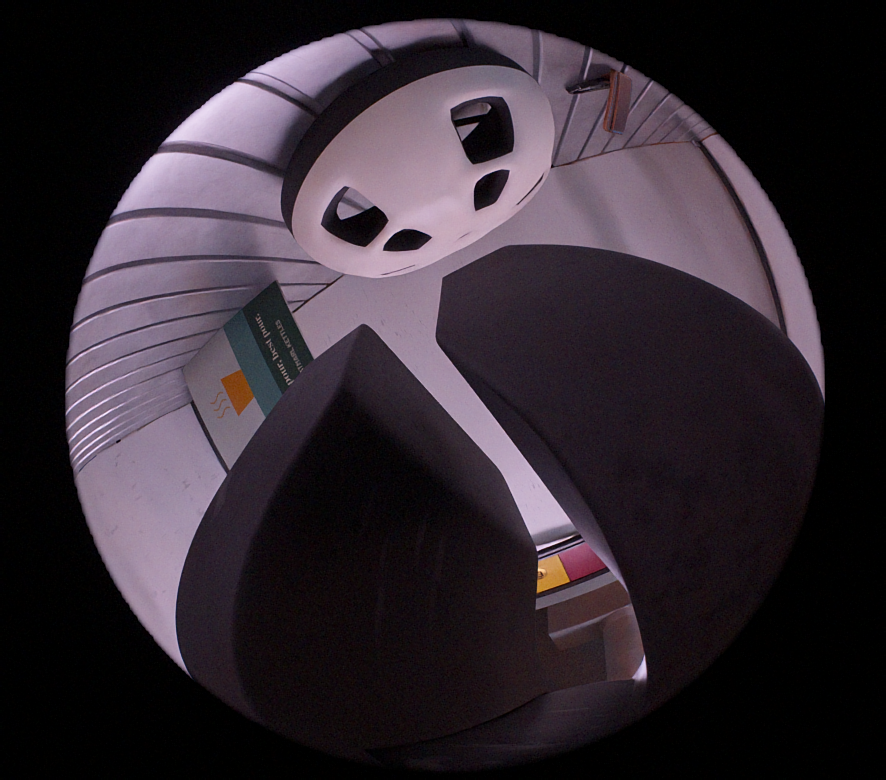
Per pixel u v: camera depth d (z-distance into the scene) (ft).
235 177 0.591
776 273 1.380
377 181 0.559
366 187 0.572
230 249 0.943
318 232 0.707
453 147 0.512
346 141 0.503
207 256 0.895
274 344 1.584
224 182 0.576
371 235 0.715
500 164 0.563
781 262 1.176
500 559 0.212
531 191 0.757
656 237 1.760
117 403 1.153
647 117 0.988
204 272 0.948
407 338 2.238
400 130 0.480
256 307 1.548
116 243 0.358
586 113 0.965
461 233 0.758
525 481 2.361
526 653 0.206
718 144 0.965
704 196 1.537
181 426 2.433
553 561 2.805
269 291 1.524
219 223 0.745
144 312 0.805
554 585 2.885
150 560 1.446
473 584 0.178
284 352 1.588
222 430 1.734
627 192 1.717
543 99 0.504
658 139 1.375
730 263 1.646
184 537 1.973
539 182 0.741
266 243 1.092
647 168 1.601
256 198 0.762
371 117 0.464
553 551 2.356
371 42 0.310
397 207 0.610
